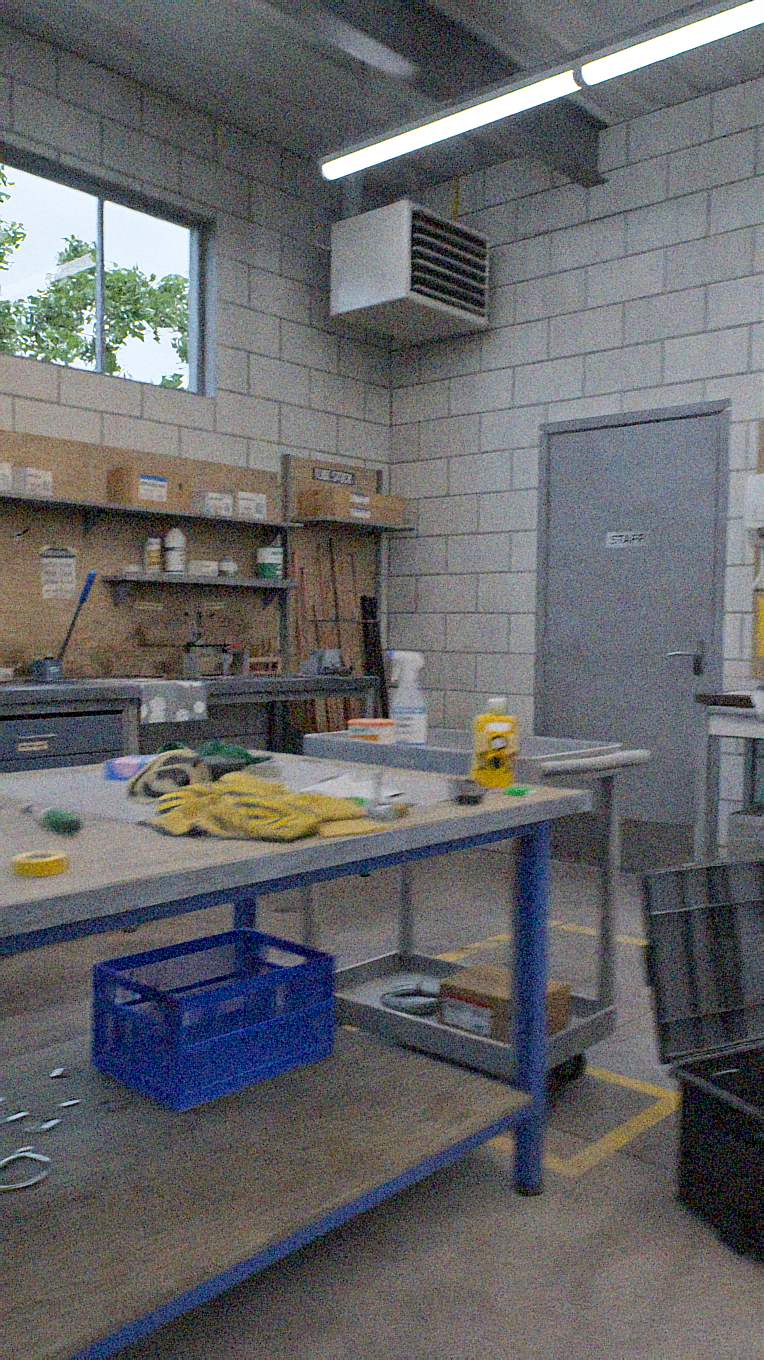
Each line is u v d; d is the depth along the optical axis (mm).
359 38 3807
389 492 5937
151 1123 2006
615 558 5054
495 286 5433
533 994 2145
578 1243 2006
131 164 4631
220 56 4423
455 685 5678
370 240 4897
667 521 4876
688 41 3432
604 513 5084
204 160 4915
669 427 4855
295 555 5366
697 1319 1788
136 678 4436
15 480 4117
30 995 3308
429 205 5690
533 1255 1965
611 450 5050
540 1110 2178
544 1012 2172
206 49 4371
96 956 3706
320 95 4736
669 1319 1787
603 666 5113
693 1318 1791
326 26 3734
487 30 4245
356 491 5331
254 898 2730
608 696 5101
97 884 1332
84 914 1312
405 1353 1695
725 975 2252
